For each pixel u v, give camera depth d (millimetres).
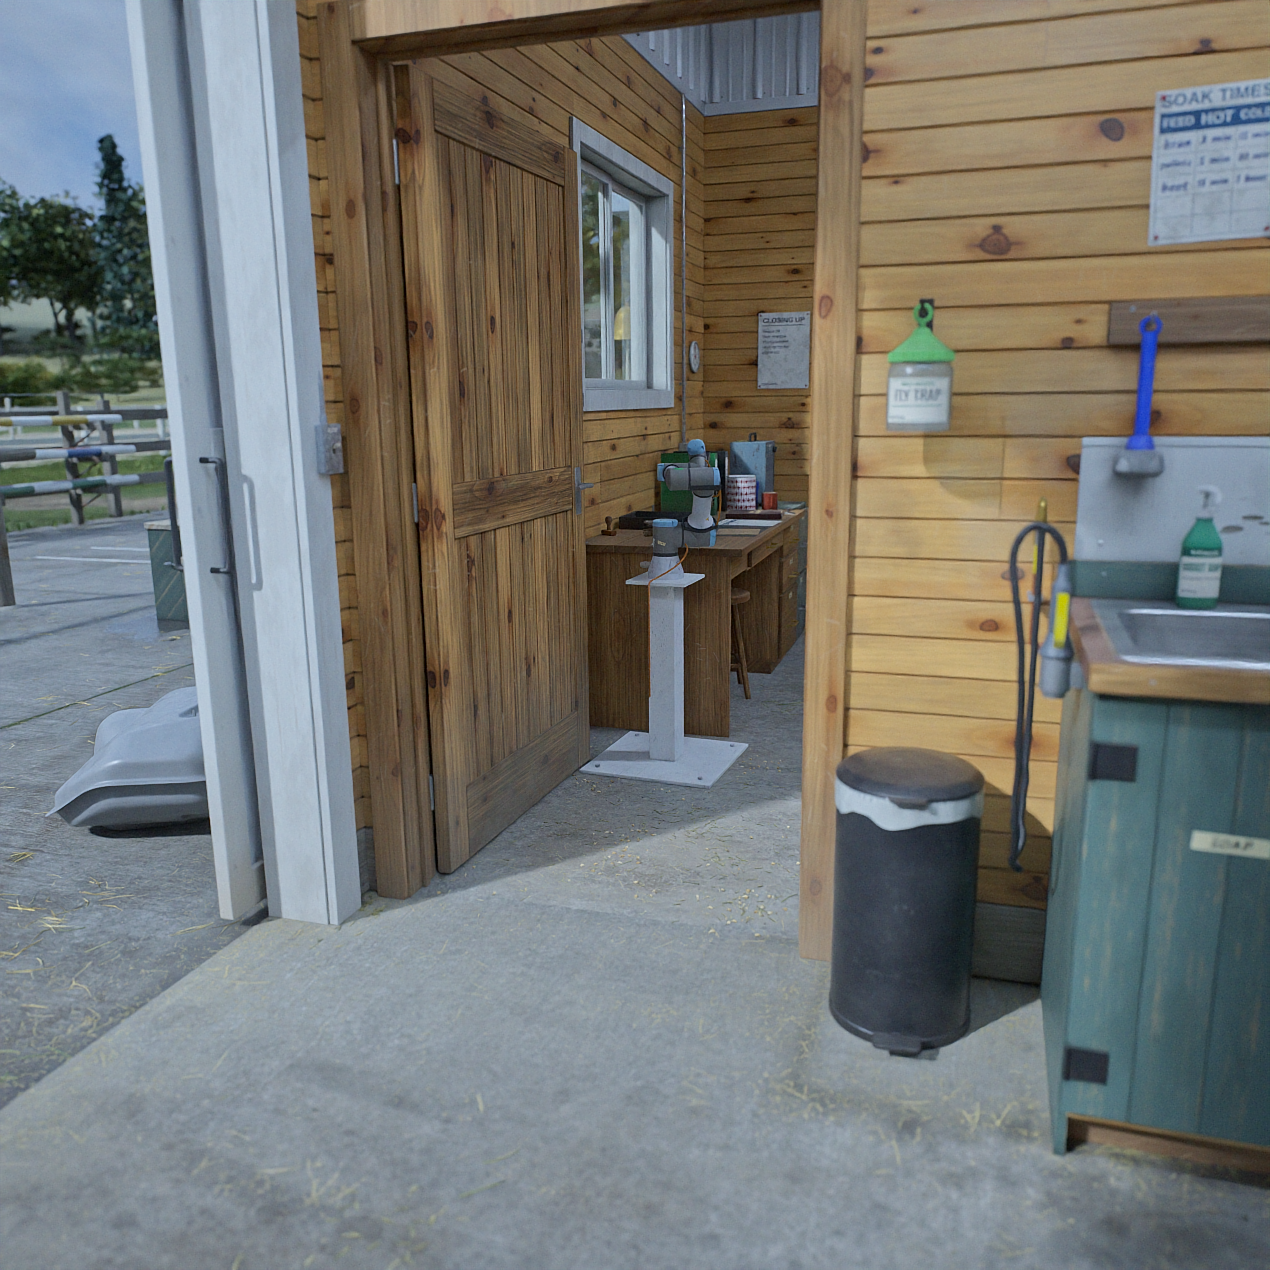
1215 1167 1872
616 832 3346
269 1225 1767
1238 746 1653
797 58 5571
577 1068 2171
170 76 2373
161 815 3281
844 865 2229
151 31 2314
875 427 2292
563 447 3607
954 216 2160
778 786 3716
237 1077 2155
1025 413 2196
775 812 3491
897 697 2400
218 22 2340
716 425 6108
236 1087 2124
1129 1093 1821
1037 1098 2061
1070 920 1848
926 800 2087
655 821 3429
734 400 6047
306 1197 1828
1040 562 2141
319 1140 1969
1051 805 2346
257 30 2322
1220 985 1737
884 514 2324
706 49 5674
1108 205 2073
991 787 2378
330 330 2675
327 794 2696
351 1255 1703
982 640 2321
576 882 3004
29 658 5742
